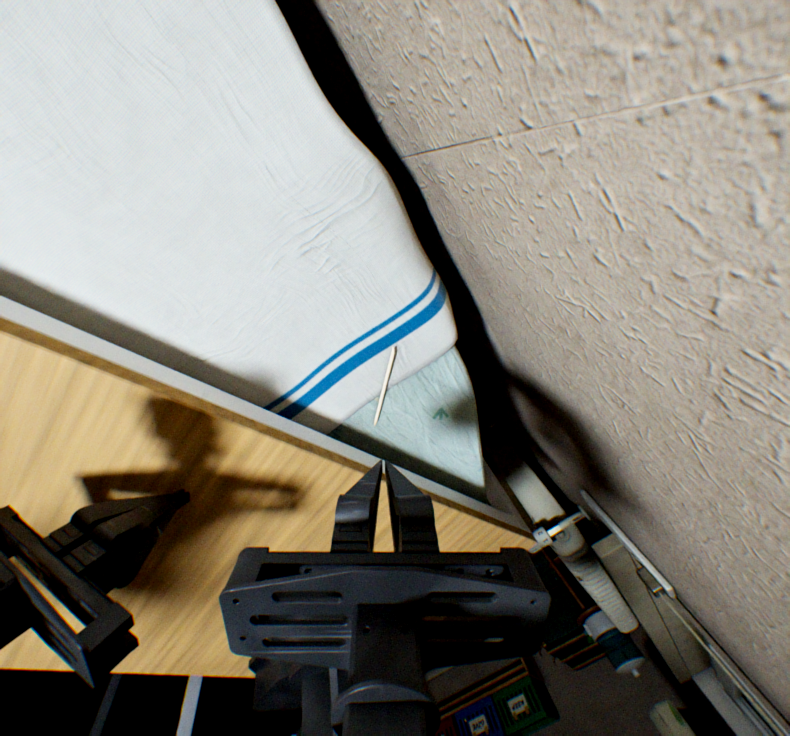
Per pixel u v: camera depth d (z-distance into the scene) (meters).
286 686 0.463
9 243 0.252
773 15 0.066
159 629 0.427
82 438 0.275
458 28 0.147
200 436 0.298
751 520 0.195
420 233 0.503
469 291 0.462
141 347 0.310
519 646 0.157
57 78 0.216
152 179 0.251
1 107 0.217
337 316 0.335
